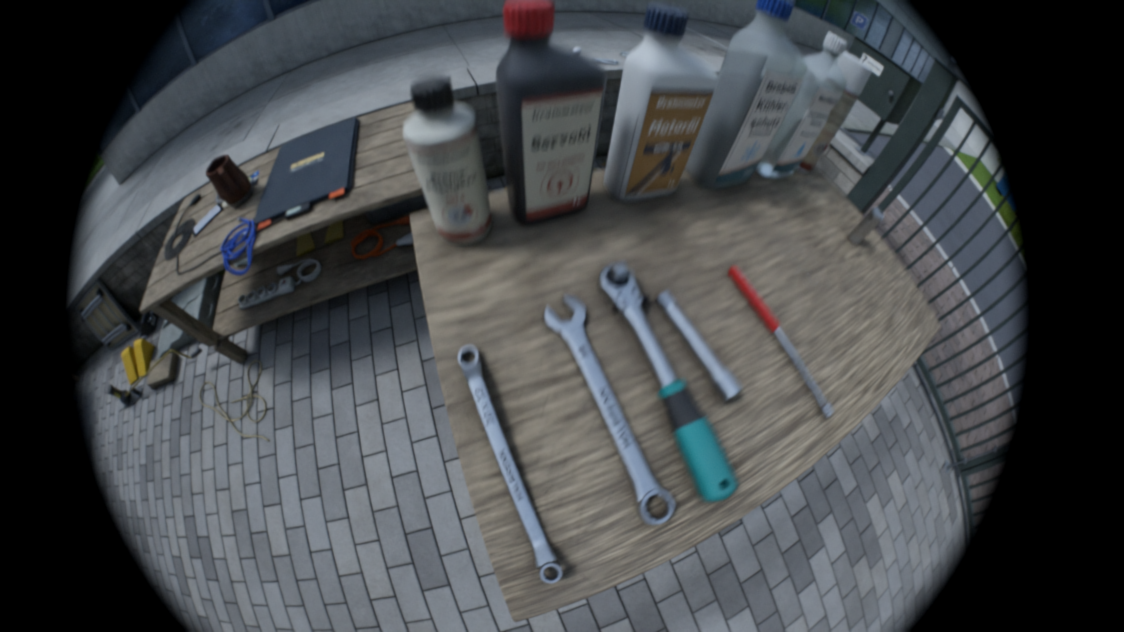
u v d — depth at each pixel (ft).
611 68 4.435
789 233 1.284
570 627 2.461
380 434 3.411
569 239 1.215
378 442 3.364
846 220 1.376
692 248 1.209
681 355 0.983
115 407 2.998
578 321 1.011
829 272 1.179
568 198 1.172
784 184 1.480
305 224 2.585
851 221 1.377
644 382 0.939
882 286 1.157
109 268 2.810
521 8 0.591
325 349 3.917
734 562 2.721
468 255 1.171
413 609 2.484
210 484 2.829
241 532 2.608
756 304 1.050
